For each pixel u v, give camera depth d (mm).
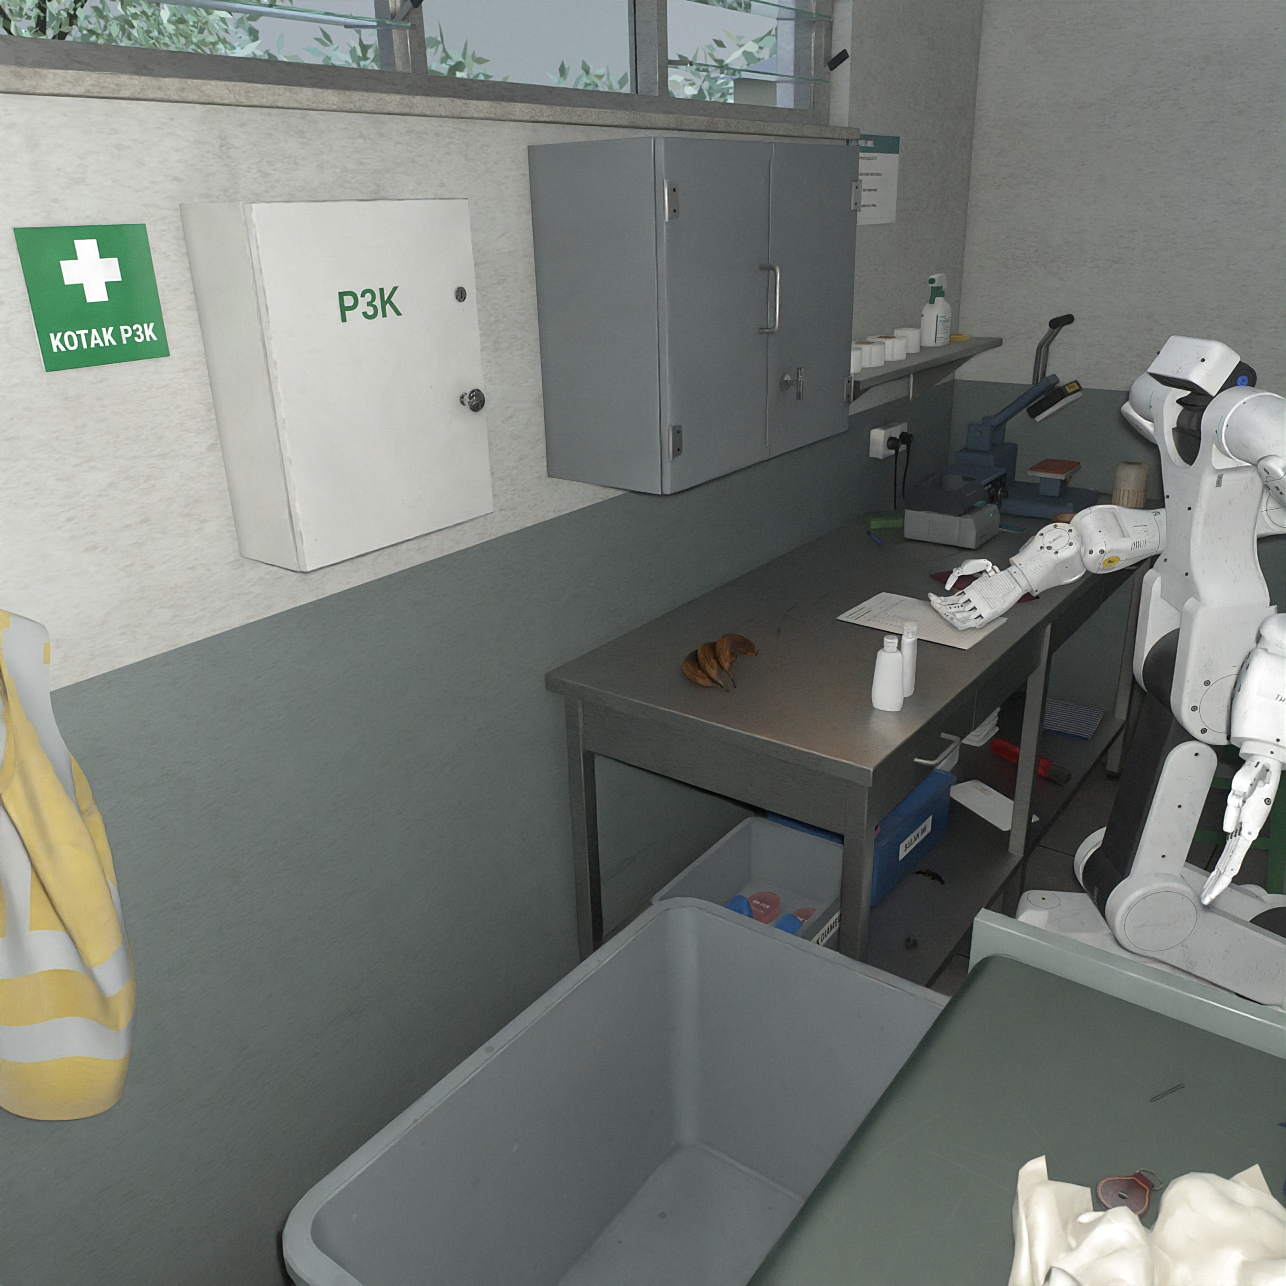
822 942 2297
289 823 1710
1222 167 2879
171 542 1455
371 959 1917
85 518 1357
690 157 1721
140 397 1381
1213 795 3380
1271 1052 1267
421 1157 1413
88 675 1401
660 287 1748
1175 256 3009
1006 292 3309
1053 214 3161
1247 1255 913
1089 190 3085
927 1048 1287
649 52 2124
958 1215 1066
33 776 1216
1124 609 3396
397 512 1559
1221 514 1672
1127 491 3108
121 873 1495
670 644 2257
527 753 2147
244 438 1442
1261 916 2080
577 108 1860
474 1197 1507
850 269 2211
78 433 1329
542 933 2310
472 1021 2181
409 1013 2025
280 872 1715
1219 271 2957
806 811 1898
